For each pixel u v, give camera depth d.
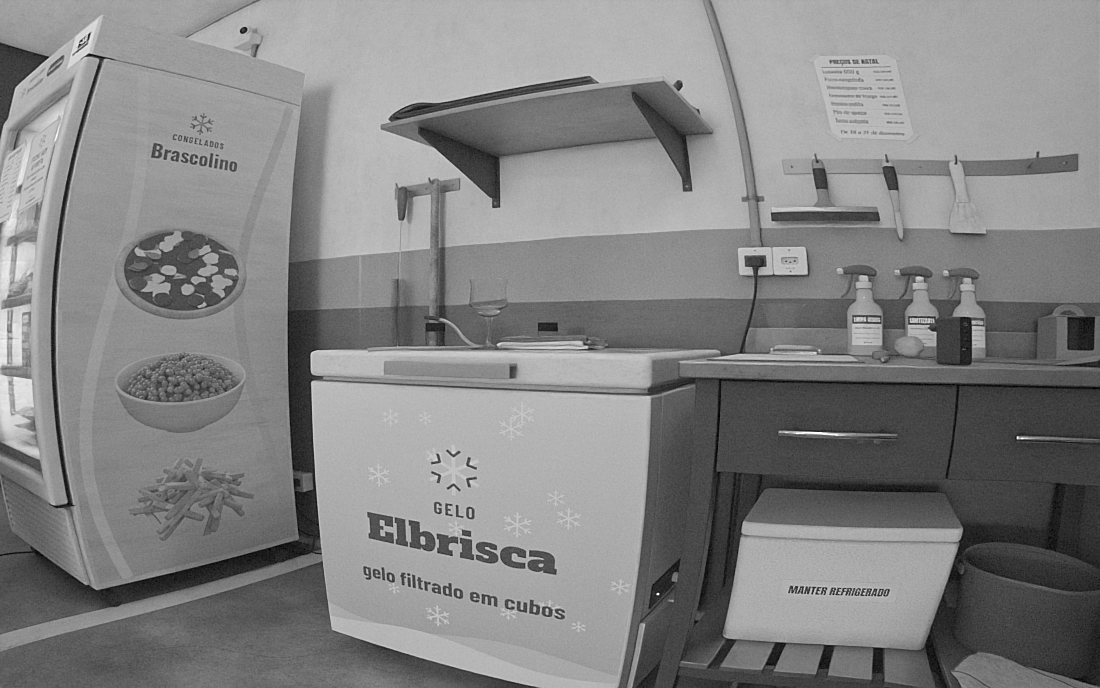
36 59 2.458
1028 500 1.004
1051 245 0.965
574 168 1.567
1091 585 0.738
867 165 1.178
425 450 1.140
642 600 0.984
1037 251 0.982
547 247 1.619
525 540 1.043
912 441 0.736
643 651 1.020
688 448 1.128
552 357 1.004
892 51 1.088
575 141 1.513
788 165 1.282
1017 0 0.960
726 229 1.381
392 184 1.868
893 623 0.821
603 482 0.969
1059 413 0.612
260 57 2.219
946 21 1.020
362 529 1.231
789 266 1.271
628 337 1.522
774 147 1.297
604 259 1.542
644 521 0.943
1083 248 0.933
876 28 1.097
